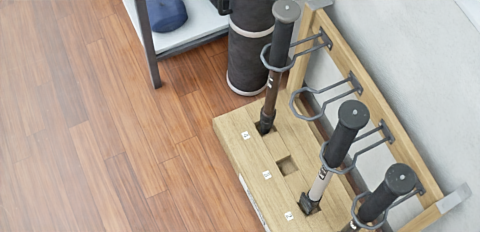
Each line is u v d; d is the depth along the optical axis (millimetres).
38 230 1255
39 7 1605
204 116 1423
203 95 1454
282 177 1281
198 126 1409
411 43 845
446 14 715
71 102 1436
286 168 1324
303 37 1149
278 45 971
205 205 1304
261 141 1326
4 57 1509
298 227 1220
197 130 1403
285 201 1251
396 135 930
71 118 1412
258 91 1434
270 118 1255
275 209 1241
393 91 973
